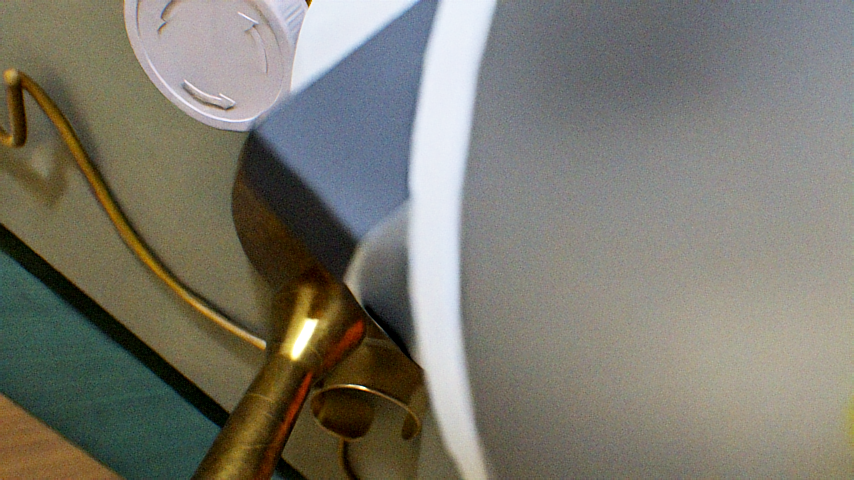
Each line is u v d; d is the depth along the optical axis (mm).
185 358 379
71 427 388
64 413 387
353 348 212
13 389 369
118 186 289
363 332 213
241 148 243
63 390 391
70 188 299
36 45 245
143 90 246
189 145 259
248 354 356
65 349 400
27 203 316
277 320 202
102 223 311
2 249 388
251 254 260
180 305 341
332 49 64
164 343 373
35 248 342
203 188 274
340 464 406
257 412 177
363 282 74
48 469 353
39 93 248
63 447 363
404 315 69
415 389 311
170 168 272
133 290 344
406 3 51
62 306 406
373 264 68
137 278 335
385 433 375
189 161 266
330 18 65
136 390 429
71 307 411
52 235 329
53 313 401
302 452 421
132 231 304
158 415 436
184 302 338
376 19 56
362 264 71
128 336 436
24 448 347
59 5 230
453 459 374
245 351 355
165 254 314
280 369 189
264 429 174
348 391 354
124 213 301
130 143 268
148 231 305
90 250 329
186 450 444
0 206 324
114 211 294
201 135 254
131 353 434
